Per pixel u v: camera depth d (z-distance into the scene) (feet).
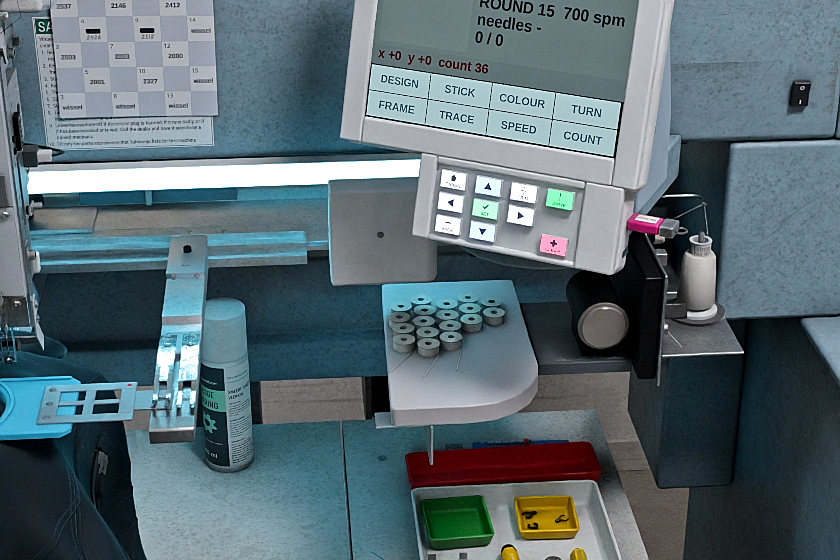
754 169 4.881
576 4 3.973
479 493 5.226
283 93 4.639
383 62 4.215
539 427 5.714
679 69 4.711
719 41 4.681
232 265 5.096
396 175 4.703
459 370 4.564
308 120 4.684
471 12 4.092
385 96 4.221
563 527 5.125
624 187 3.980
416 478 5.402
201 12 4.503
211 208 5.263
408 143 4.207
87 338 5.612
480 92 4.108
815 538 5.091
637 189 3.998
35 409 4.201
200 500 5.301
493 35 4.076
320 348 5.644
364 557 5.019
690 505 6.742
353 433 5.678
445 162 4.171
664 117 4.268
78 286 5.517
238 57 4.578
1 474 4.067
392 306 4.859
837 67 4.750
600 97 3.983
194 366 4.376
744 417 5.861
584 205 4.030
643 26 3.899
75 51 4.523
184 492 5.344
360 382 9.853
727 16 4.648
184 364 4.385
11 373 4.392
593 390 10.025
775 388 5.462
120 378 5.622
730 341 4.774
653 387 6.037
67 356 5.575
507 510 5.233
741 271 5.040
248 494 5.333
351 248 4.595
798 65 4.737
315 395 9.868
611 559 4.944
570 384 9.991
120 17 4.490
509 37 4.059
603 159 3.992
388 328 4.793
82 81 4.565
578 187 4.031
